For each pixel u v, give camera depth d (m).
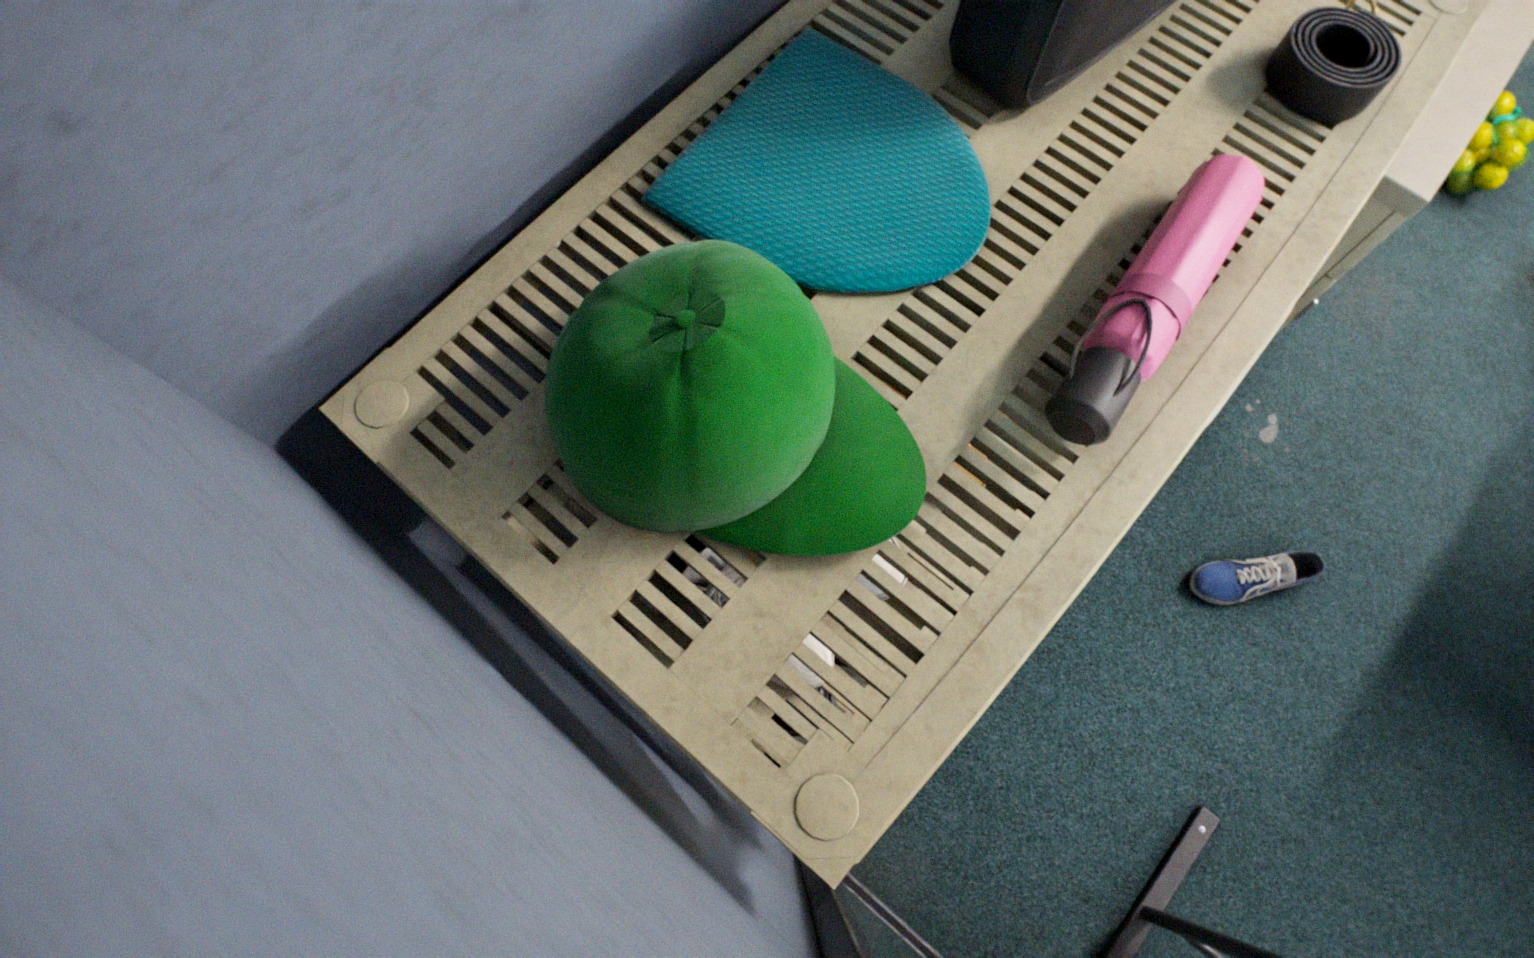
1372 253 1.979
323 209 0.456
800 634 0.474
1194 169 0.585
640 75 0.595
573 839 0.302
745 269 0.436
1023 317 0.544
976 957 1.477
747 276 0.431
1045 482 0.505
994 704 1.626
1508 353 1.887
